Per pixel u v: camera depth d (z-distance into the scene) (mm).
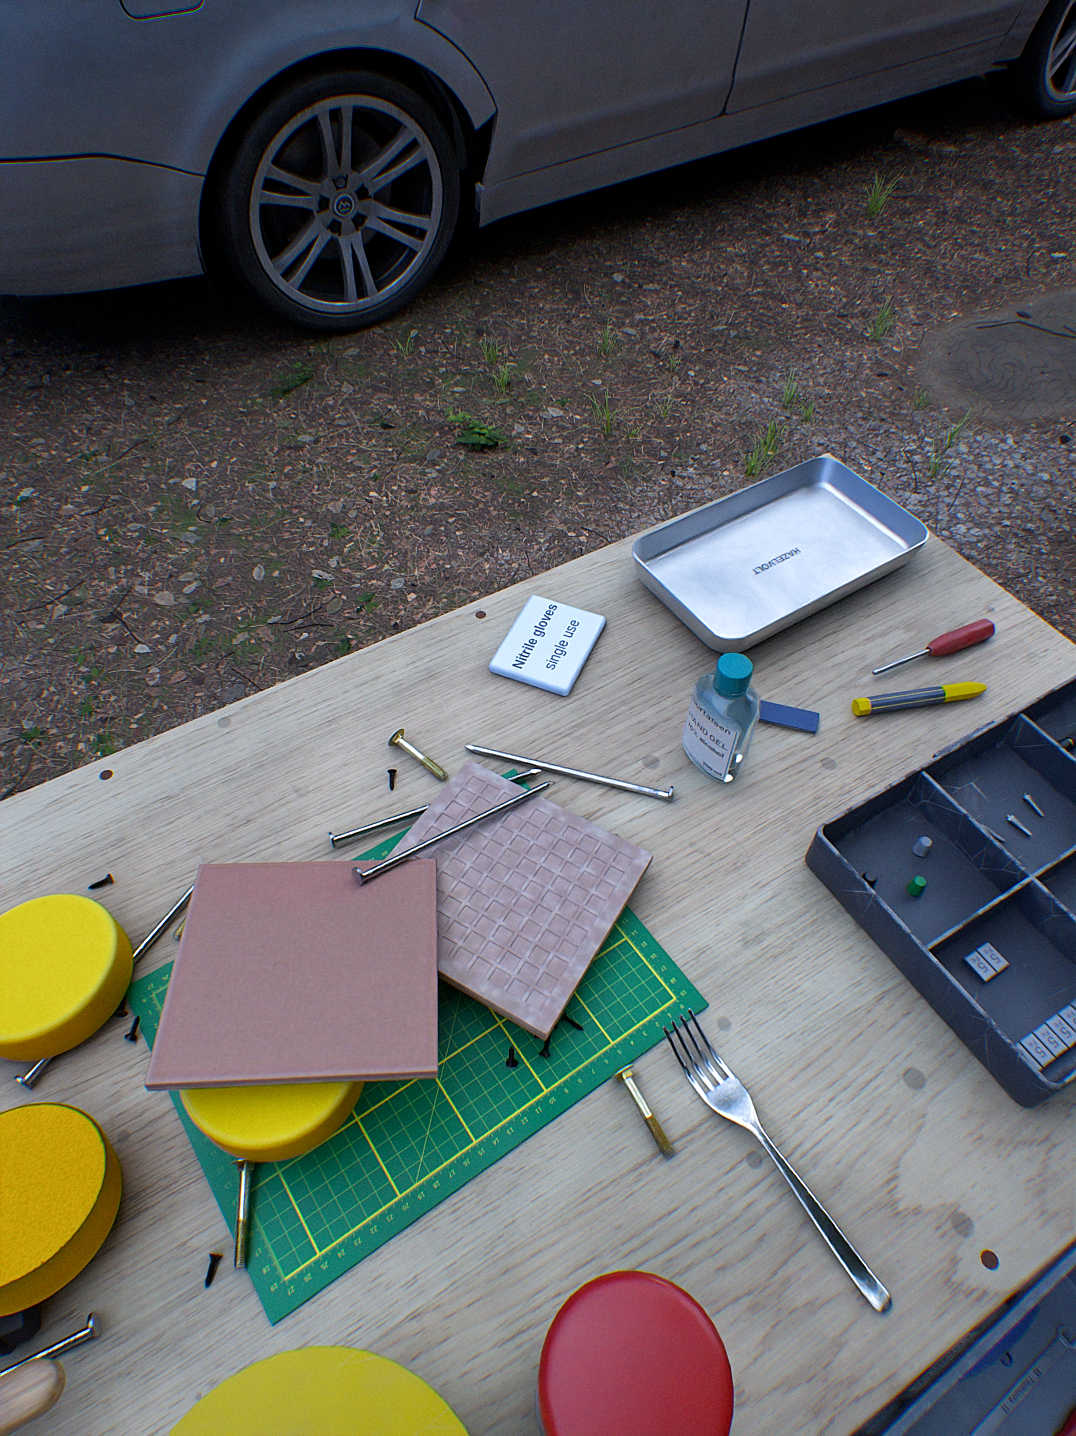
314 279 2497
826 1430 464
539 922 595
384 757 712
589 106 2470
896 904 635
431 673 763
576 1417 306
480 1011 590
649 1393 310
